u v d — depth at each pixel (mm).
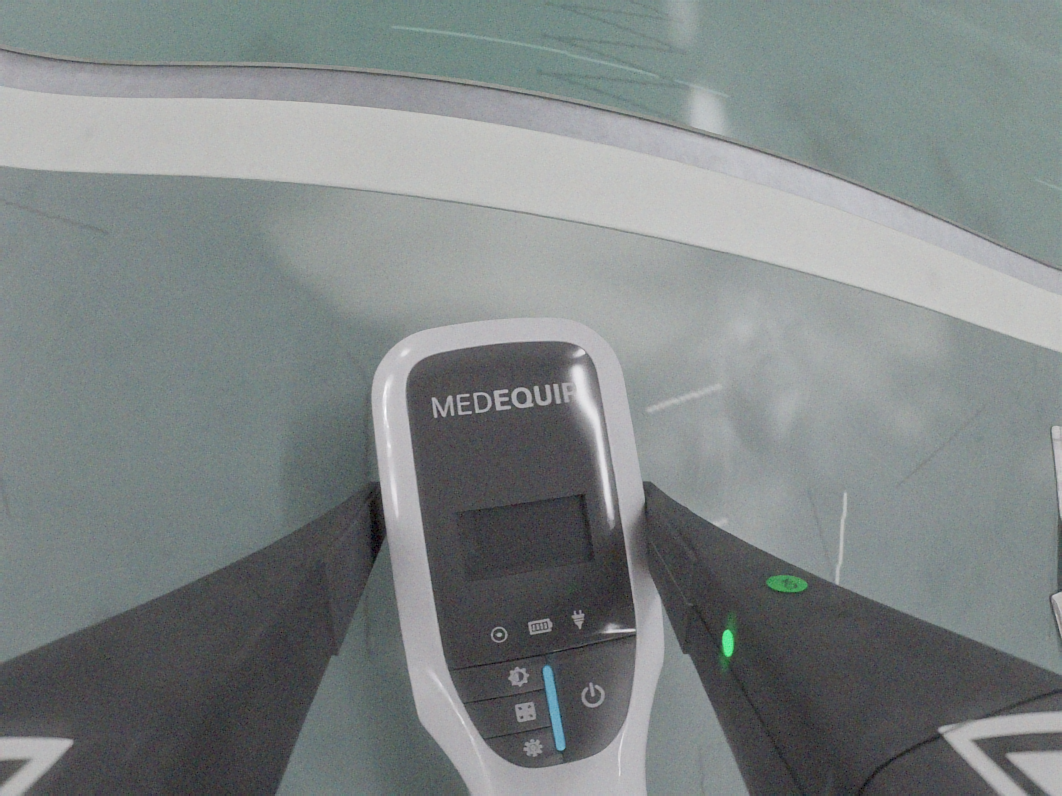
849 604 82
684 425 213
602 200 227
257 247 199
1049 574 234
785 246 239
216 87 219
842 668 65
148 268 190
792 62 277
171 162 200
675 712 190
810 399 225
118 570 167
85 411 175
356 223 207
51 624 158
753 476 213
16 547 160
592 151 231
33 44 205
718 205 237
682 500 207
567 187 225
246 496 181
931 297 252
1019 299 269
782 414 221
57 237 185
